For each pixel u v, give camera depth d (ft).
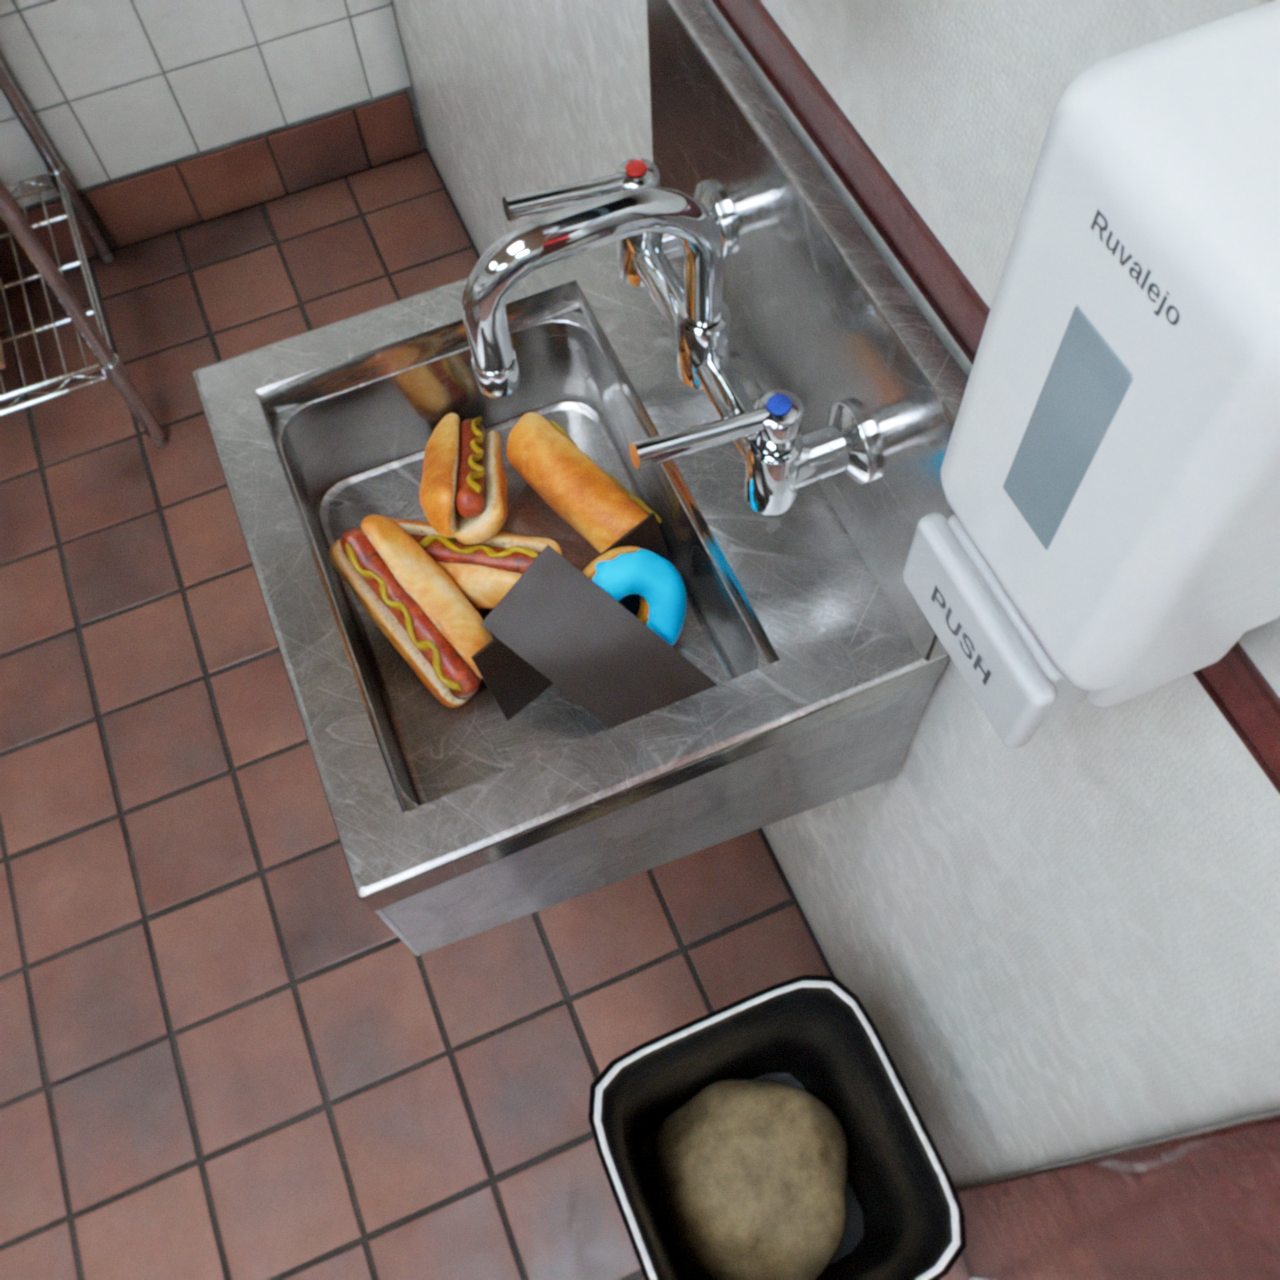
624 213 2.010
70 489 6.195
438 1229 4.548
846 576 2.534
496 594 2.886
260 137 6.735
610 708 2.752
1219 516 1.031
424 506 2.825
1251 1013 1.882
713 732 2.383
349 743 2.404
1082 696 1.523
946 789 2.819
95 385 6.505
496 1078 4.789
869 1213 4.366
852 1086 3.915
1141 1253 2.632
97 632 5.801
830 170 2.175
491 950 5.023
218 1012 4.960
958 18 1.631
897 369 2.036
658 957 4.987
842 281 2.114
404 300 2.940
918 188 1.902
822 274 2.185
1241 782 1.673
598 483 2.930
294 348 2.882
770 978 4.926
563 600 2.691
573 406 3.299
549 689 2.913
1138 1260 2.667
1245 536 1.078
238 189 6.934
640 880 5.135
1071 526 1.219
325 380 2.893
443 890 2.425
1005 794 2.492
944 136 1.774
